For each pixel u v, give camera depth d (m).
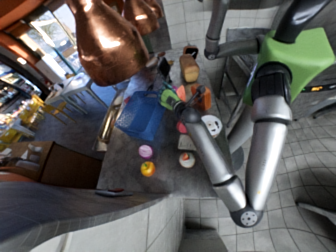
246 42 0.443
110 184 0.489
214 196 0.373
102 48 0.176
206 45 0.513
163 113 0.644
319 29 0.240
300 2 0.186
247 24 0.864
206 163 0.293
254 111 0.263
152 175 0.471
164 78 0.801
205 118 0.513
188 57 0.706
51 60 3.302
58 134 2.440
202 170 0.434
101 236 0.093
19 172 0.833
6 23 2.227
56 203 0.084
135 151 0.555
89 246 0.075
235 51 0.491
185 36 1.073
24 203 0.062
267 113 0.225
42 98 3.965
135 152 0.552
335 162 0.872
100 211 0.100
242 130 0.673
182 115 0.351
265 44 0.265
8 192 0.081
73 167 1.123
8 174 0.769
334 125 1.050
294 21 0.200
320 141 1.003
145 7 0.354
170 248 0.364
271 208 0.871
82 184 1.199
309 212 0.741
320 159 0.914
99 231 0.093
